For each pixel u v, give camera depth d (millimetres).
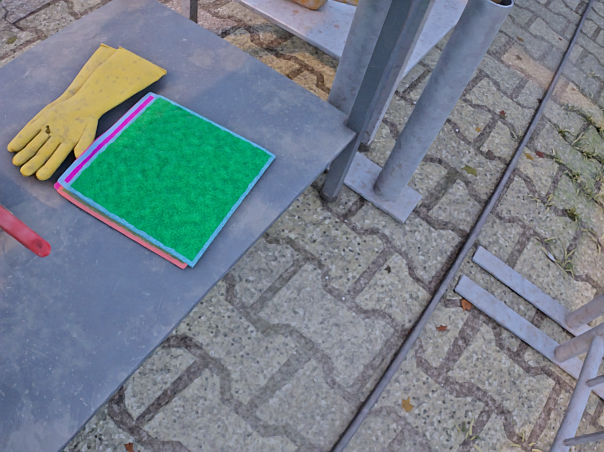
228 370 793
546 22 1592
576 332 931
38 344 547
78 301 585
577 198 1145
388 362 846
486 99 1269
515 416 828
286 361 819
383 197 1004
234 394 773
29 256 602
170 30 870
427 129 813
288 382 799
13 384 516
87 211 647
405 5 589
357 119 788
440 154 1126
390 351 859
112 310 588
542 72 1404
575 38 1548
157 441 713
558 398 860
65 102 720
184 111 759
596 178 1197
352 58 800
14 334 546
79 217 645
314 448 750
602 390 871
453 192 1074
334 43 958
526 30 1524
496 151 1170
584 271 1031
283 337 838
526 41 1480
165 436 717
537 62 1427
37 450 484
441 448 779
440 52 1339
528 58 1427
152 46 840
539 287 985
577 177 1171
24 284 581
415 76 1259
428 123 801
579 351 827
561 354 872
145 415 731
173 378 768
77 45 814
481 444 793
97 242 631
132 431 713
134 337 577
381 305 901
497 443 798
